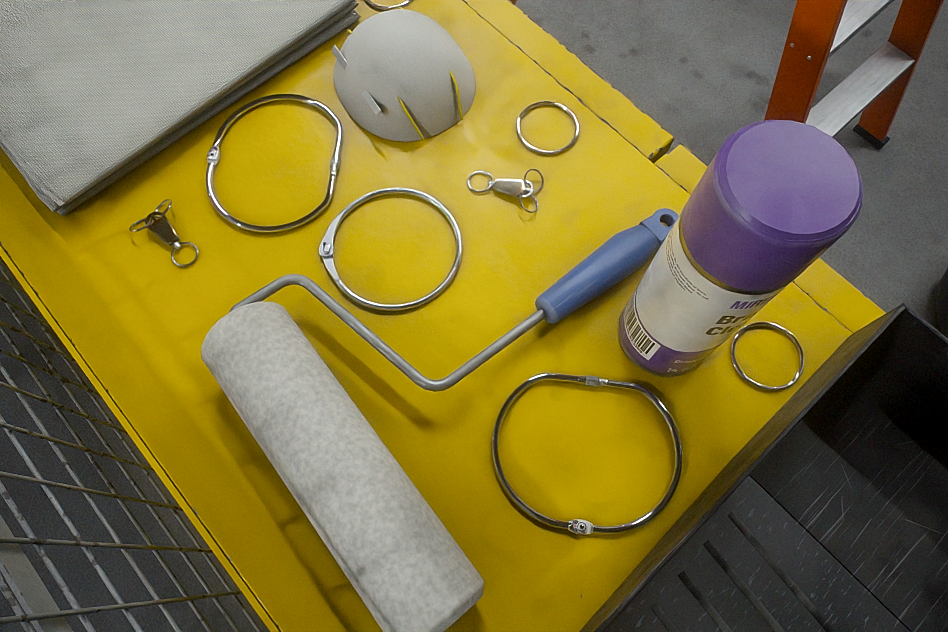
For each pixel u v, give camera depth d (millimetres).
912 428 446
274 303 435
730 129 1874
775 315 478
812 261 297
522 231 502
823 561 415
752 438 442
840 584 409
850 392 455
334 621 407
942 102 1907
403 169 522
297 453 386
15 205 511
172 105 513
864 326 454
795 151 287
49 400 553
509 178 519
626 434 448
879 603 407
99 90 518
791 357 467
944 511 427
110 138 502
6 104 513
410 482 402
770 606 396
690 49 1976
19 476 416
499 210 509
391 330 474
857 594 408
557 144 530
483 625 406
